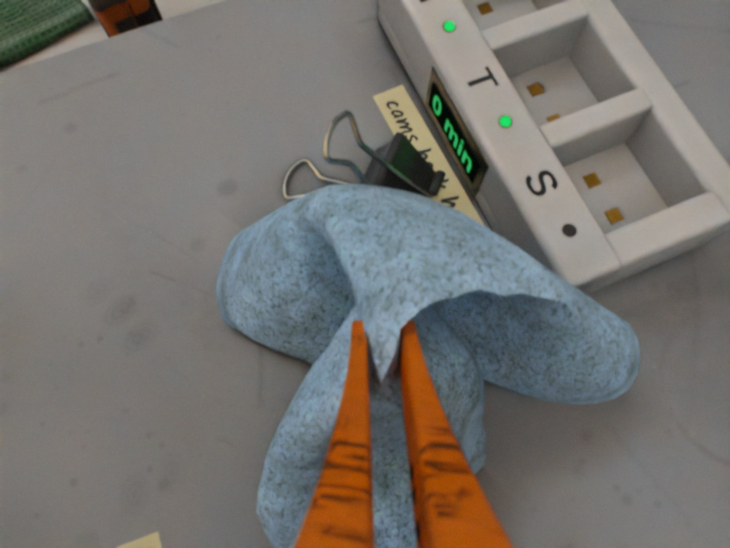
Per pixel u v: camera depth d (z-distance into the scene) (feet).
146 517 0.714
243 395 0.762
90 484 0.726
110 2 1.167
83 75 0.928
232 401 0.760
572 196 0.705
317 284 0.650
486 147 0.732
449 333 0.614
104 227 0.841
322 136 0.891
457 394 0.605
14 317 0.797
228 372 0.772
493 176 0.741
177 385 0.767
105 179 0.867
